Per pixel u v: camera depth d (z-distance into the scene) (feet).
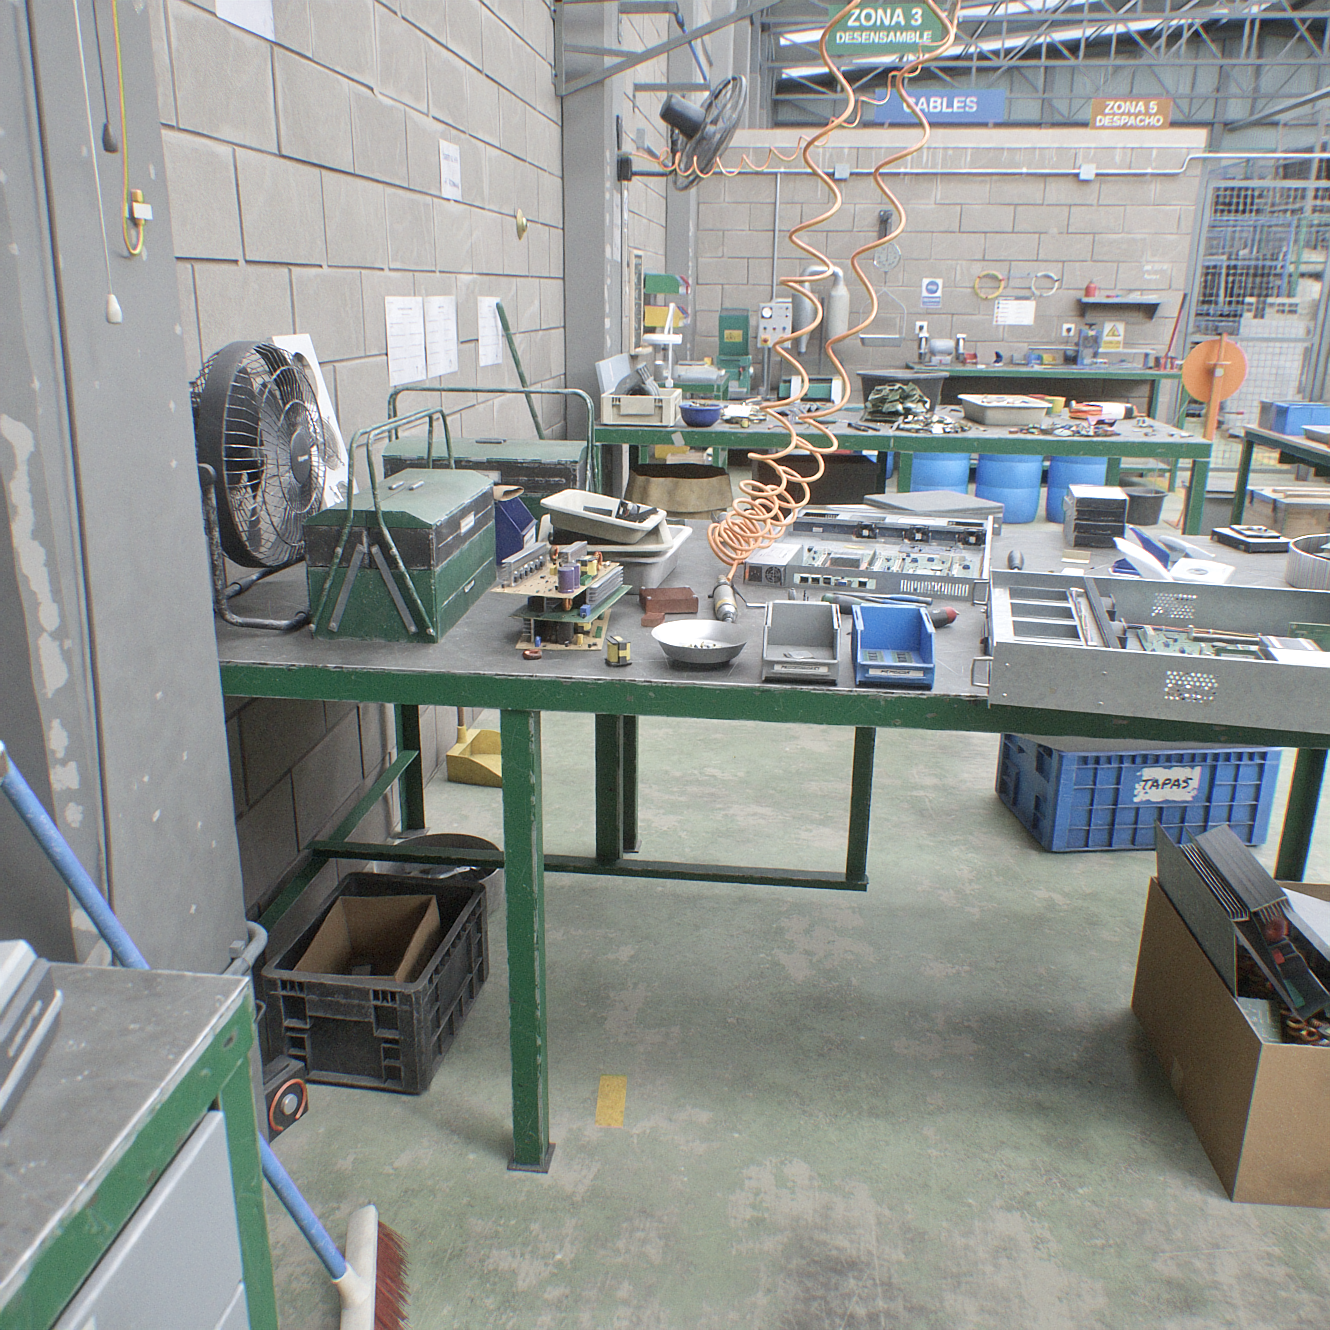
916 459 24.339
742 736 12.579
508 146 13.252
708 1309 5.509
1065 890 9.420
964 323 30.118
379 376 9.463
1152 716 5.038
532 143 14.424
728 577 7.067
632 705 5.494
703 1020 7.686
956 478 24.227
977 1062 7.301
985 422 15.472
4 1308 1.964
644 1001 7.882
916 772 11.695
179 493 5.092
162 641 5.007
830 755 12.095
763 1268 5.744
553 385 16.353
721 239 30.146
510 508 8.004
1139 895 9.357
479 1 11.918
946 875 9.638
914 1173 6.375
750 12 15.011
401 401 10.023
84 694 4.462
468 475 6.924
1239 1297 5.612
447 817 10.573
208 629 5.403
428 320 10.627
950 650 5.953
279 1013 6.895
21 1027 2.409
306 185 7.904
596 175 16.210
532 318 14.870
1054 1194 6.239
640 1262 5.770
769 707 5.424
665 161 27.521
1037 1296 5.603
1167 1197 6.229
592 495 7.536
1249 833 10.168
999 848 10.118
